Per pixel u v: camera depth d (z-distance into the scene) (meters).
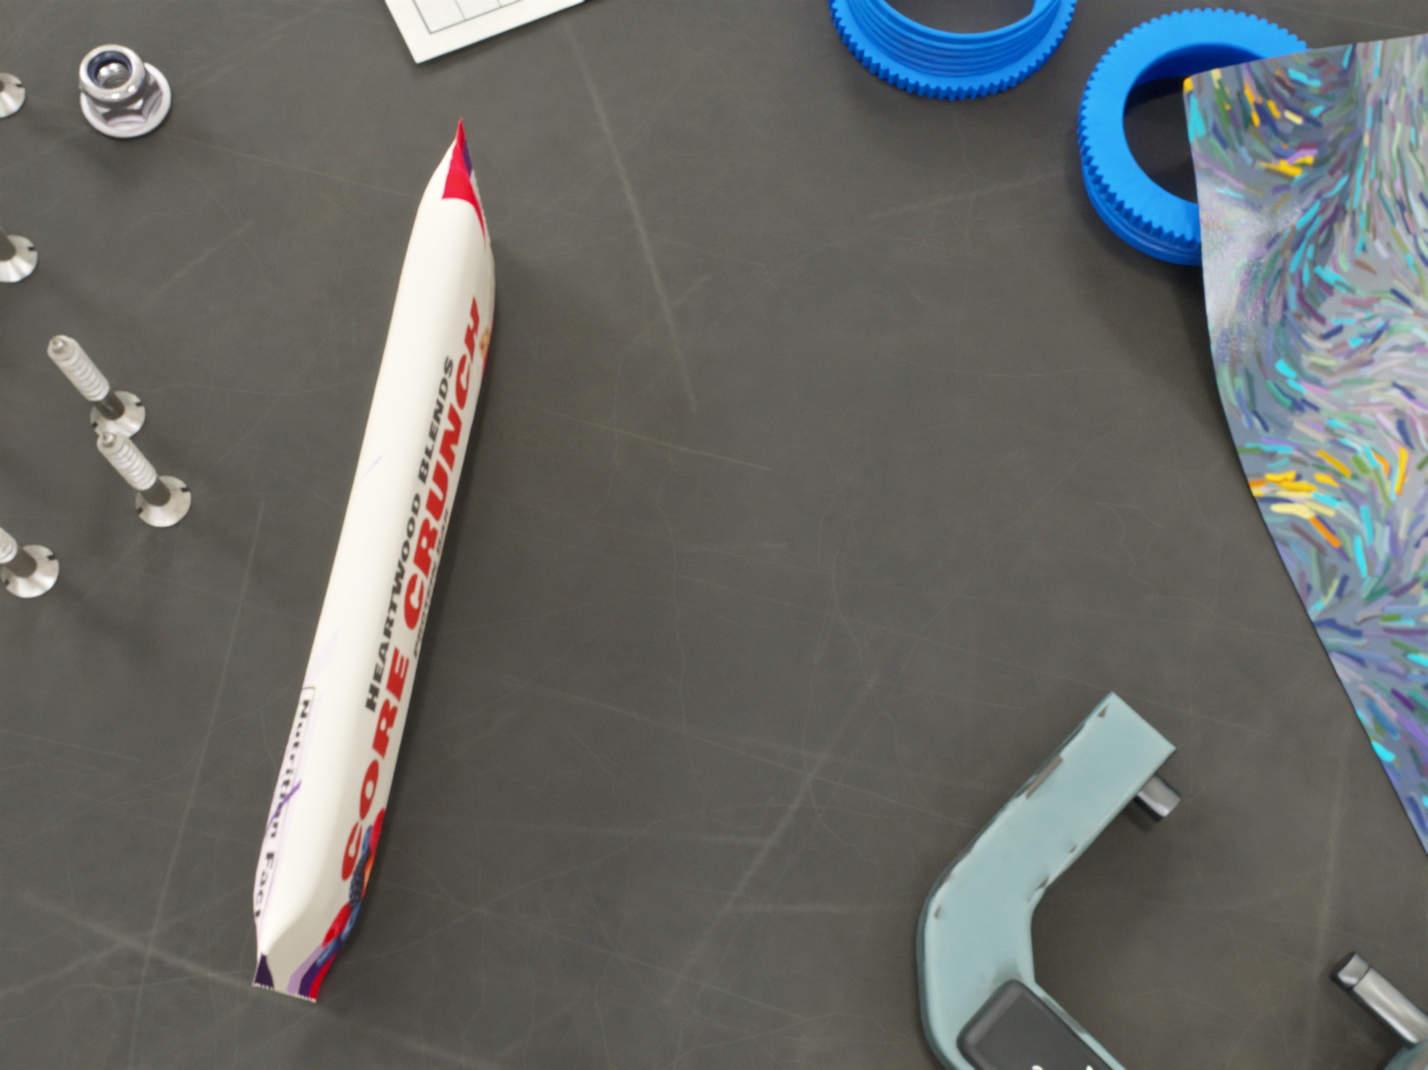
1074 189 0.348
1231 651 0.320
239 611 0.318
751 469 0.328
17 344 0.333
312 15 0.356
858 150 0.350
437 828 0.306
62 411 0.329
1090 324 0.339
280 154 0.347
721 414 0.332
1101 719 0.300
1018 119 0.353
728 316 0.338
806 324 0.338
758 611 0.320
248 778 0.308
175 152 0.346
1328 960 0.303
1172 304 0.341
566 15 0.358
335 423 0.329
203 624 0.317
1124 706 0.301
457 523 0.324
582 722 0.313
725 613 0.320
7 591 0.318
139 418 0.328
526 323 0.337
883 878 0.305
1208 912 0.305
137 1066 0.293
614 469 0.328
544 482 0.327
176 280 0.338
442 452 0.295
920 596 0.321
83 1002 0.296
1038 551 0.325
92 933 0.300
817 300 0.340
